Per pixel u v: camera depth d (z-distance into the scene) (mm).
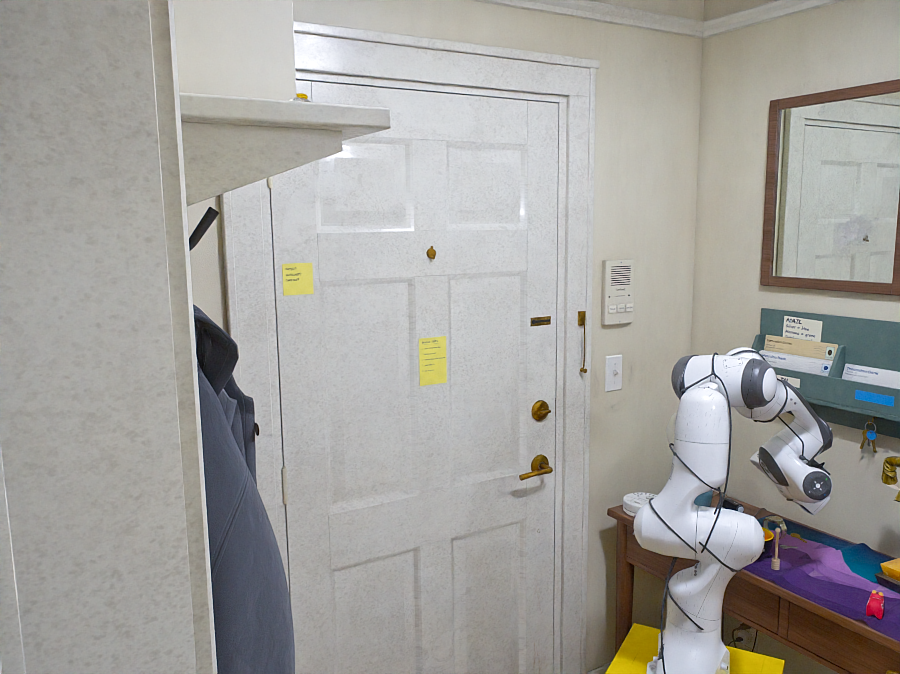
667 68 2323
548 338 2218
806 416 1766
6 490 490
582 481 2340
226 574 894
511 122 2054
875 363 1988
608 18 2167
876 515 2036
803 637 1798
